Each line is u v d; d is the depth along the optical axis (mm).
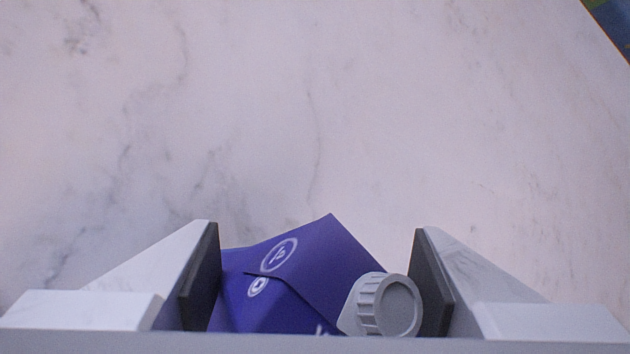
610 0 597
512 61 404
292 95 274
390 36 326
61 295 64
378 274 92
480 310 65
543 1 448
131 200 216
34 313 60
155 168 224
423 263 92
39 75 203
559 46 452
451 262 84
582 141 448
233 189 244
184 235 91
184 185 230
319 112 282
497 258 352
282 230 256
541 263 382
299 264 83
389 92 317
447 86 351
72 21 214
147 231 218
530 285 369
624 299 446
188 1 247
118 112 219
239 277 95
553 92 433
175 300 74
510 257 361
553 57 443
